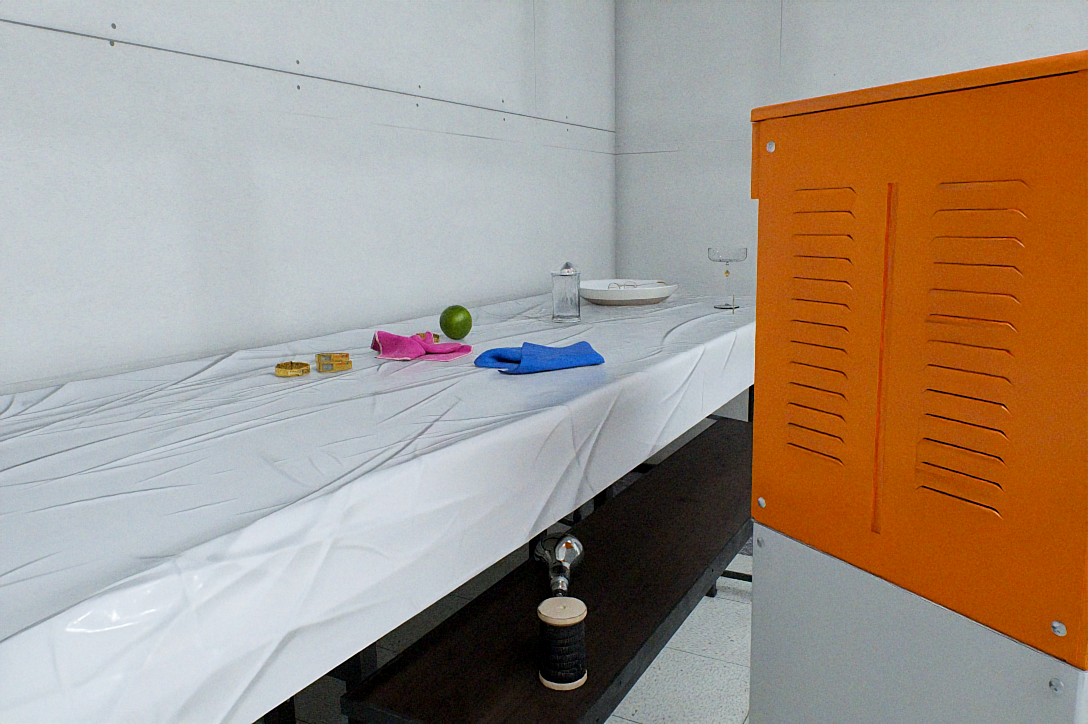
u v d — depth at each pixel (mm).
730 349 1737
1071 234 622
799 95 2779
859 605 843
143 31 1419
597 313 2233
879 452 807
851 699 865
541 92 2612
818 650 901
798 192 857
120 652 543
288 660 655
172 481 865
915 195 738
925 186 728
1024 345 663
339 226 1866
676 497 1688
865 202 787
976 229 690
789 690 948
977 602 723
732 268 2981
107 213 1385
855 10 2657
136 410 1192
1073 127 614
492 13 2342
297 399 1246
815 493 882
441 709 979
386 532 774
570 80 2774
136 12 1406
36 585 622
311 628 675
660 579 1313
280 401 1234
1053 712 672
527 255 2604
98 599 556
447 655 1099
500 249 2463
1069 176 620
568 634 1002
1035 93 636
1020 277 660
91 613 547
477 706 983
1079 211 616
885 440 794
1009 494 687
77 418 1144
